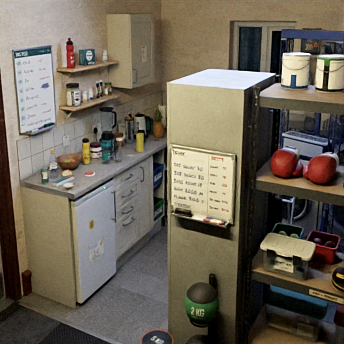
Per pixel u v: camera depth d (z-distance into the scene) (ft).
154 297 13.413
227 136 7.752
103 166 13.983
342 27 14.732
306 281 8.026
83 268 12.776
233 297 8.408
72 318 12.546
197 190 8.243
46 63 13.266
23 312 12.764
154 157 16.891
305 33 12.271
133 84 15.782
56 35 13.556
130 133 15.989
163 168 16.720
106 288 13.855
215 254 8.395
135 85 15.907
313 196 7.489
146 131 16.918
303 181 7.838
